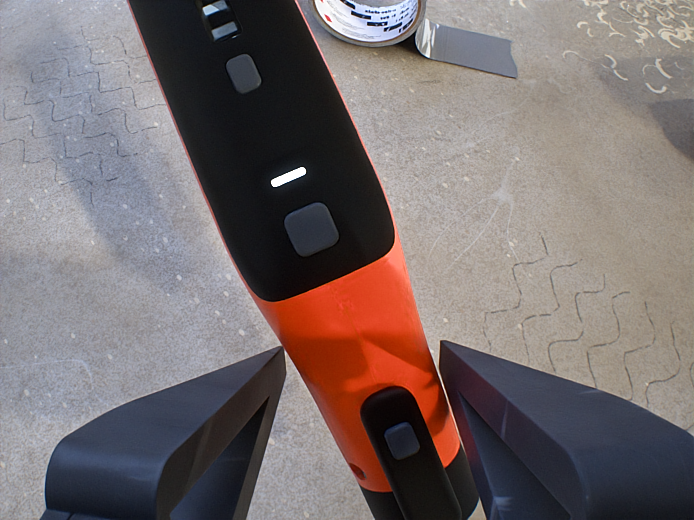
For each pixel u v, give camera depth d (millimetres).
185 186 258
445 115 277
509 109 278
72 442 71
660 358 203
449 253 235
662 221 238
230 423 94
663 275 223
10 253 240
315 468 189
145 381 208
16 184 262
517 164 259
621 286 222
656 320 212
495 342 212
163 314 224
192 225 246
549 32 313
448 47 303
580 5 328
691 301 215
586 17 321
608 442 60
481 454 99
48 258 239
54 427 197
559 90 286
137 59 306
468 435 107
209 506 96
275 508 181
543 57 300
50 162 268
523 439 76
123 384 207
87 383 207
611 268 227
